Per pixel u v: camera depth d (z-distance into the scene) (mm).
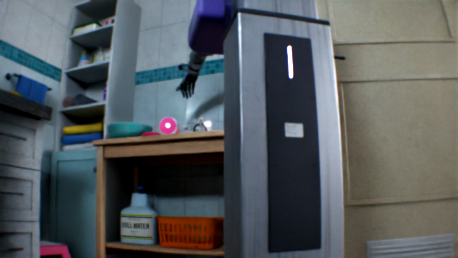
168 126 1732
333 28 1567
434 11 1453
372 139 1446
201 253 1599
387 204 1383
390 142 1423
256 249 806
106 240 1923
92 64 2136
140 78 2326
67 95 2251
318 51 934
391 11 1511
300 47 922
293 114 882
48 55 2103
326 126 898
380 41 1499
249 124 856
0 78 1725
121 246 1738
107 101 2037
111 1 2288
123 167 2153
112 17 2491
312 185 860
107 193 1978
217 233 1745
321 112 902
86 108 2127
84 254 1906
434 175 1346
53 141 2135
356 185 1432
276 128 866
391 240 1349
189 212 2056
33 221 1406
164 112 2221
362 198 1416
